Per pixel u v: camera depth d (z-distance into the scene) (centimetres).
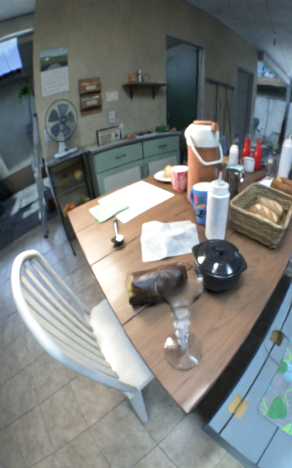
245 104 368.0
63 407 62.5
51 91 99.8
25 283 29.7
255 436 36.5
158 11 127.1
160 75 180.8
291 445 31.9
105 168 149.8
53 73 92.0
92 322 66.6
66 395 68.4
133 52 140.8
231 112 318.0
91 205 71.8
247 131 401.6
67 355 25.3
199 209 57.6
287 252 51.8
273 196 69.5
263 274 44.9
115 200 73.6
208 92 252.2
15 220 215.0
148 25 131.7
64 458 40.8
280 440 34.0
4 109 207.2
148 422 68.7
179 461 54.7
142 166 182.0
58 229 194.5
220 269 36.7
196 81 239.3
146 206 70.3
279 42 219.5
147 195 78.2
